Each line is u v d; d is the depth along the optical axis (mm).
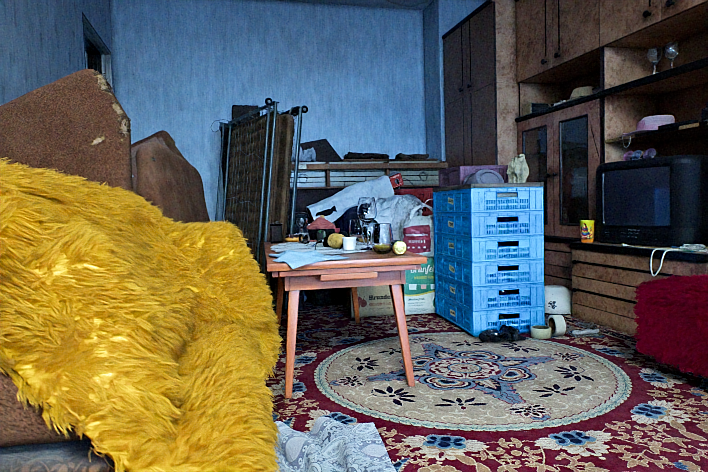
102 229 910
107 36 4272
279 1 4765
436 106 4885
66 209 832
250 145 3782
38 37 2600
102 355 650
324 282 1963
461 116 4458
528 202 2718
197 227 1443
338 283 1973
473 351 2451
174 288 1125
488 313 2705
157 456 620
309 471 1287
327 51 4894
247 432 685
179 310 994
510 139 3964
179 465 621
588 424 1620
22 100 1625
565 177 4059
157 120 4556
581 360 2264
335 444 1430
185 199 2035
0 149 1616
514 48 3937
